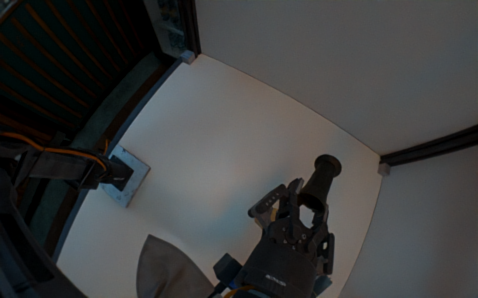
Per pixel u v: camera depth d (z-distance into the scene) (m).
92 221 0.413
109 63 1.132
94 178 0.311
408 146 0.427
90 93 1.104
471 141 0.208
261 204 0.175
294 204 0.197
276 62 0.482
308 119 0.572
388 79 0.312
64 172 0.219
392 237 0.367
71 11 0.608
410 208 0.356
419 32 0.183
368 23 0.241
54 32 0.590
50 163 0.182
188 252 0.424
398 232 0.356
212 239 0.441
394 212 0.409
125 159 0.463
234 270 0.179
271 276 0.115
